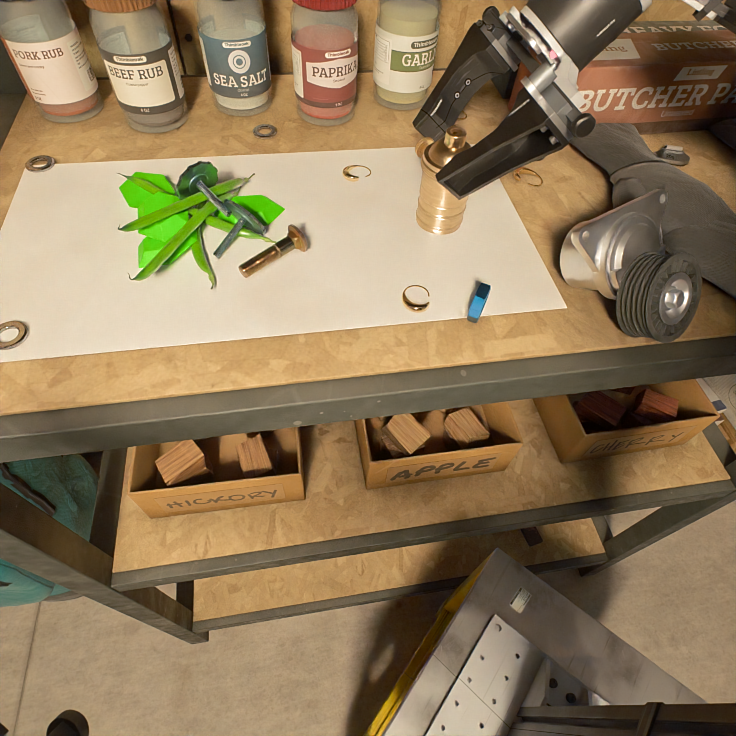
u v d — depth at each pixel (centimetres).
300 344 33.6
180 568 59.9
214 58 45.6
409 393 32.4
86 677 98.3
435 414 73.2
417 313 35.6
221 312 34.8
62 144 45.8
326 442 70.1
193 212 38.7
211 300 35.4
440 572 98.7
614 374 34.9
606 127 47.6
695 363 35.6
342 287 36.7
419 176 45.4
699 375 37.3
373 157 46.8
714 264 36.9
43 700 95.8
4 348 31.9
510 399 35.5
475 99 54.4
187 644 102.4
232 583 95.7
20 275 35.9
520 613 65.5
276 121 49.8
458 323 35.3
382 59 48.8
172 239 35.6
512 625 64.6
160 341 33.1
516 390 34.5
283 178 44.2
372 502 65.4
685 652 105.9
